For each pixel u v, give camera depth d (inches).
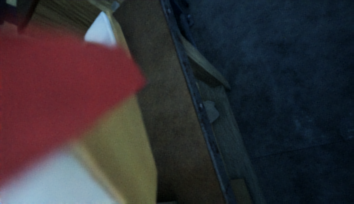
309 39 33.20
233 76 41.41
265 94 37.21
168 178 10.79
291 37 34.90
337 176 30.13
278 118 35.62
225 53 42.79
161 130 11.27
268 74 37.03
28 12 18.10
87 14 20.38
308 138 32.64
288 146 34.41
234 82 41.22
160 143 11.28
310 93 32.75
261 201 28.61
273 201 35.52
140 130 2.66
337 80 30.65
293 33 34.73
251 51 39.24
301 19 34.07
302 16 34.00
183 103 10.37
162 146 11.17
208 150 9.44
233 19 41.96
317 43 32.48
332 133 30.73
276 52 36.32
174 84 10.82
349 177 29.26
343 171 29.72
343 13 30.51
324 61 31.78
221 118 33.23
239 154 30.99
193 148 9.85
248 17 39.93
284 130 34.92
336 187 30.15
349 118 29.57
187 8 49.95
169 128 10.90
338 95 30.49
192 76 11.27
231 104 41.42
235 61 41.27
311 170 32.20
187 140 10.10
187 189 9.96
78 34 22.87
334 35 31.14
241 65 40.42
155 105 11.67
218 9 44.34
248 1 40.09
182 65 10.57
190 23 48.78
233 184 30.34
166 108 11.11
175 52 10.88
